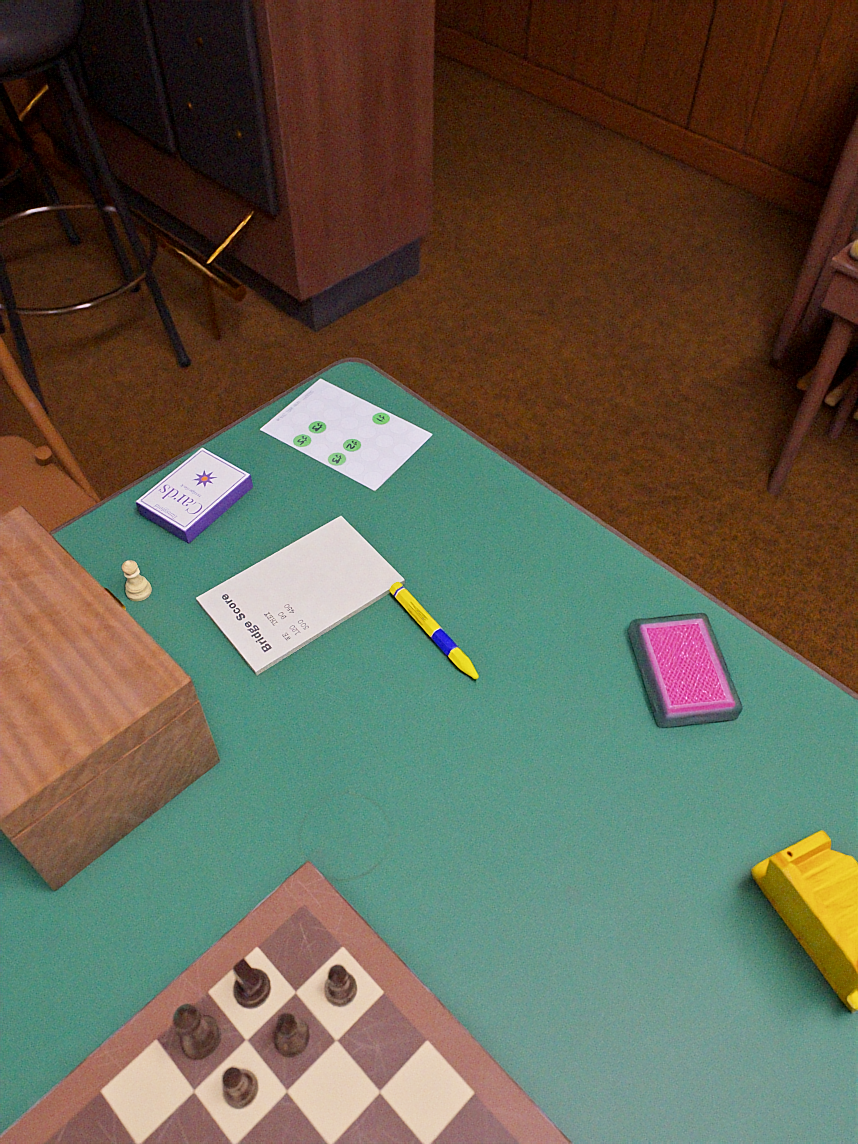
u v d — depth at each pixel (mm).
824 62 2296
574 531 903
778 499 1900
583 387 2109
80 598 694
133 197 2522
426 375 2131
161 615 839
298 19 1713
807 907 600
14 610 687
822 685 798
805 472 1948
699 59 2520
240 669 804
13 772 607
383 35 1871
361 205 2095
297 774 743
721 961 658
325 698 787
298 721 773
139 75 2049
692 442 2001
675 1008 638
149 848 705
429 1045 610
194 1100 590
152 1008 623
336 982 598
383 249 2230
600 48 2715
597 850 707
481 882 691
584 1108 601
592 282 2356
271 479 944
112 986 645
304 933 653
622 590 859
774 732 770
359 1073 600
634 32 2611
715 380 2127
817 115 2378
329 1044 610
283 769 746
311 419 997
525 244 2459
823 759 755
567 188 2631
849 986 611
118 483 1915
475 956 658
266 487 937
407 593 840
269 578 858
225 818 720
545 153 2750
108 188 1822
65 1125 581
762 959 659
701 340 2216
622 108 2758
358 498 928
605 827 718
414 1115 585
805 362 2168
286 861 700
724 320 2263
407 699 787
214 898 682
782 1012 637
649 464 1959
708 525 1855
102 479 1922
